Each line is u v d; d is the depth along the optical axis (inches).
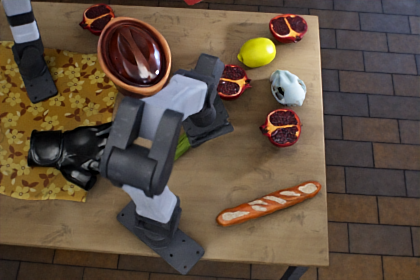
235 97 45.79
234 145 45.25
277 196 41.75
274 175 43.83
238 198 42.81
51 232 41.37
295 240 41.03
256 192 43.07
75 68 49.32
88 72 49.08
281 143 43.30
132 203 42.12
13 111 46.98
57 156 42.07
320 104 47.32
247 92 47.97
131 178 26.90
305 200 42.71
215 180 43.62
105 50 46.58
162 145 26.58
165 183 28.28
